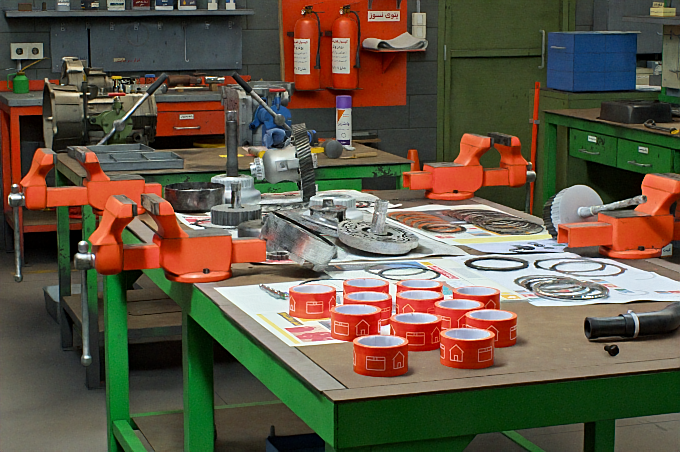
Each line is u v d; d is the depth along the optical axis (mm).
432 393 2412
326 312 2919
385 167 5750
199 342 3370
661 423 5097
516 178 4530
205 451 3415
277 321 2892
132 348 6117
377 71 8828
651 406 2551
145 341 6233
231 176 4393
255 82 7032
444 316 2781
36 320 6611
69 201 4132
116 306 4363
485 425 2453
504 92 9167
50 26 8147
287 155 4371
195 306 3241
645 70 9167
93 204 4139
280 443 3165
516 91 9192
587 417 2513
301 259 3283
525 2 9118
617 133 6405
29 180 4078
